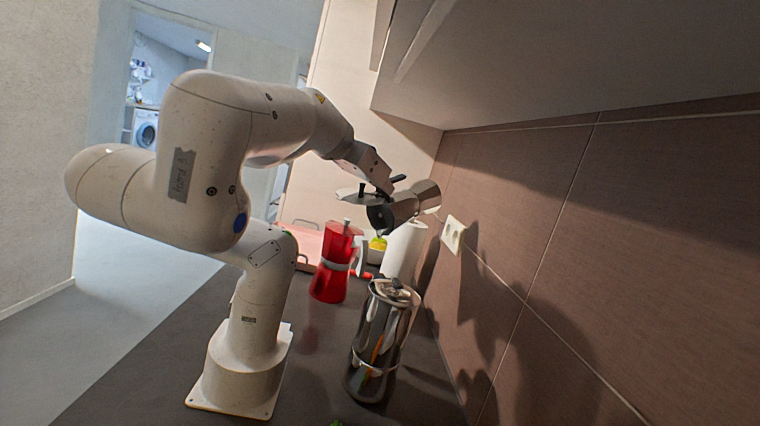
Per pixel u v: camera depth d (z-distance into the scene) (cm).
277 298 47.6
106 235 259.5
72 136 167.0
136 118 490.9
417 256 101.2
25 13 131.0
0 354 136.9
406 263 99.4
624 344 33.8
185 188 25.2
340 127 48.5
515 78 42.2
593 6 22.4
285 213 137.1
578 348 39.4
